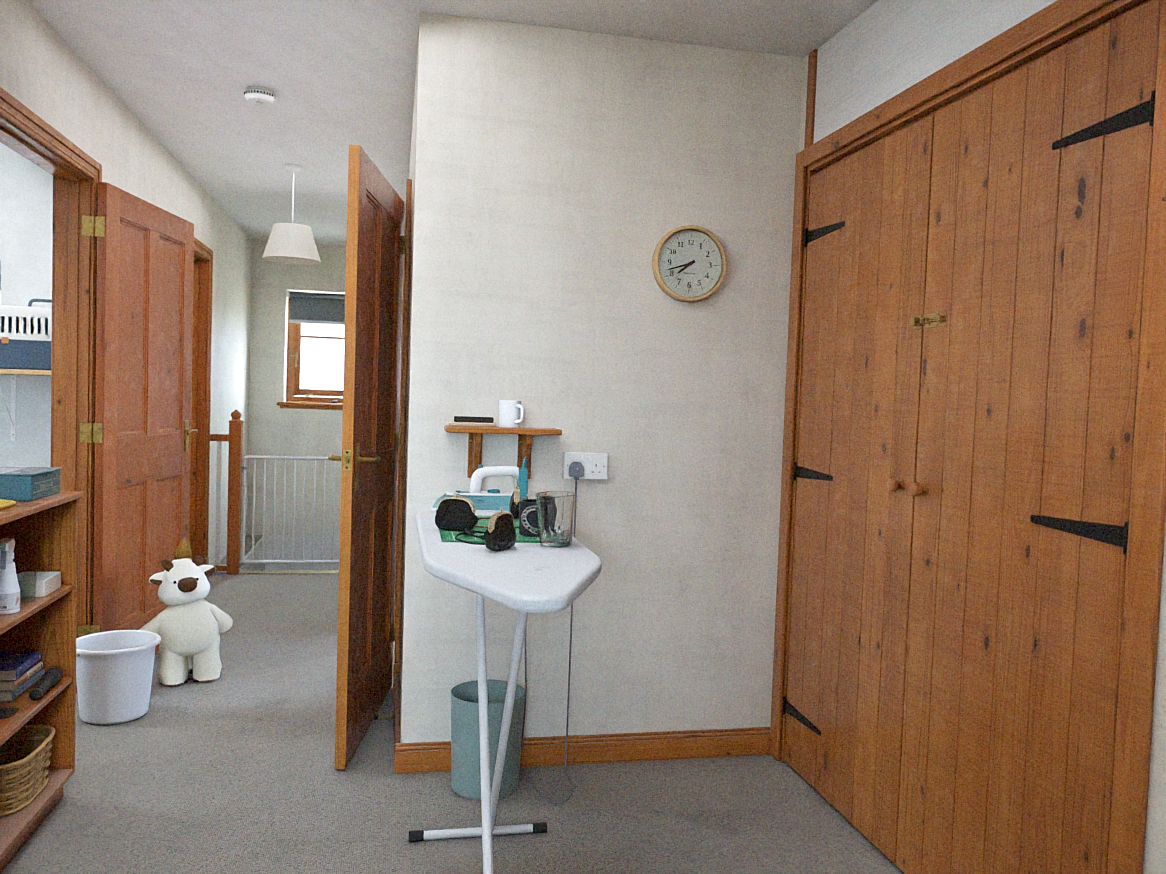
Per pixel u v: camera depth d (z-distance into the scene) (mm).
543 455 2976
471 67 2865
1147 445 1621
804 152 3024
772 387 3130
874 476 2569
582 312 2979
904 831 2377
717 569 3122
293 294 7449
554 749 3016
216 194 5649
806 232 3027
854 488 2678
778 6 2699
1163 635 1596
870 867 2425
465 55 2860
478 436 2825
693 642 3118
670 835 2564
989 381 2083
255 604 5103
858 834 2610
